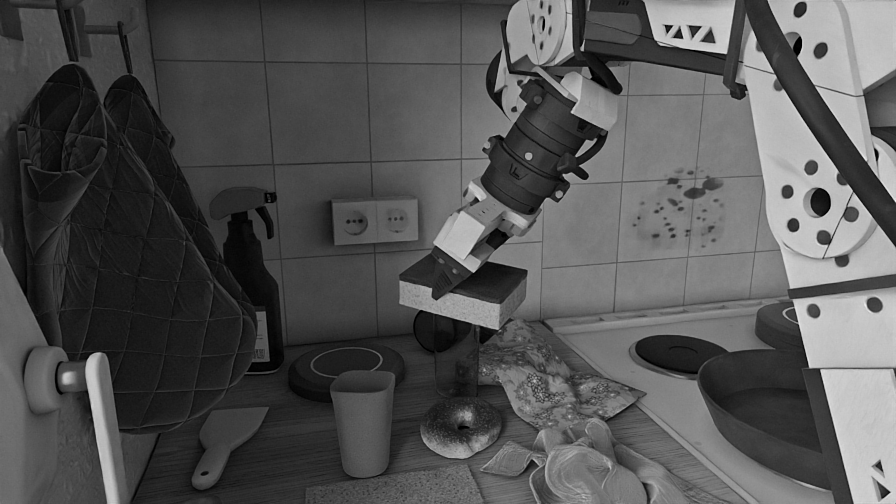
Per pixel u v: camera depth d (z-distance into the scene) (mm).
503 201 478
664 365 891
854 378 225
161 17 821
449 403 722
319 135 908
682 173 1080
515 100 496
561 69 491
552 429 706
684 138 1065
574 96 431
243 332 547
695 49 283
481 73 947
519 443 690
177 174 575
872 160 214
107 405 288
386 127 930
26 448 270
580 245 1064
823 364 242
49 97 424
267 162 899
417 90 929
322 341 987
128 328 485
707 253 1135
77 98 433
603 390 791
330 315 980
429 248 995
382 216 921
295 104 889
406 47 909
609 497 546
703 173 1091
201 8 830
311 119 900
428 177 966
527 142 458
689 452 680
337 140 916
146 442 670
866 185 184
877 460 220
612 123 446
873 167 213
